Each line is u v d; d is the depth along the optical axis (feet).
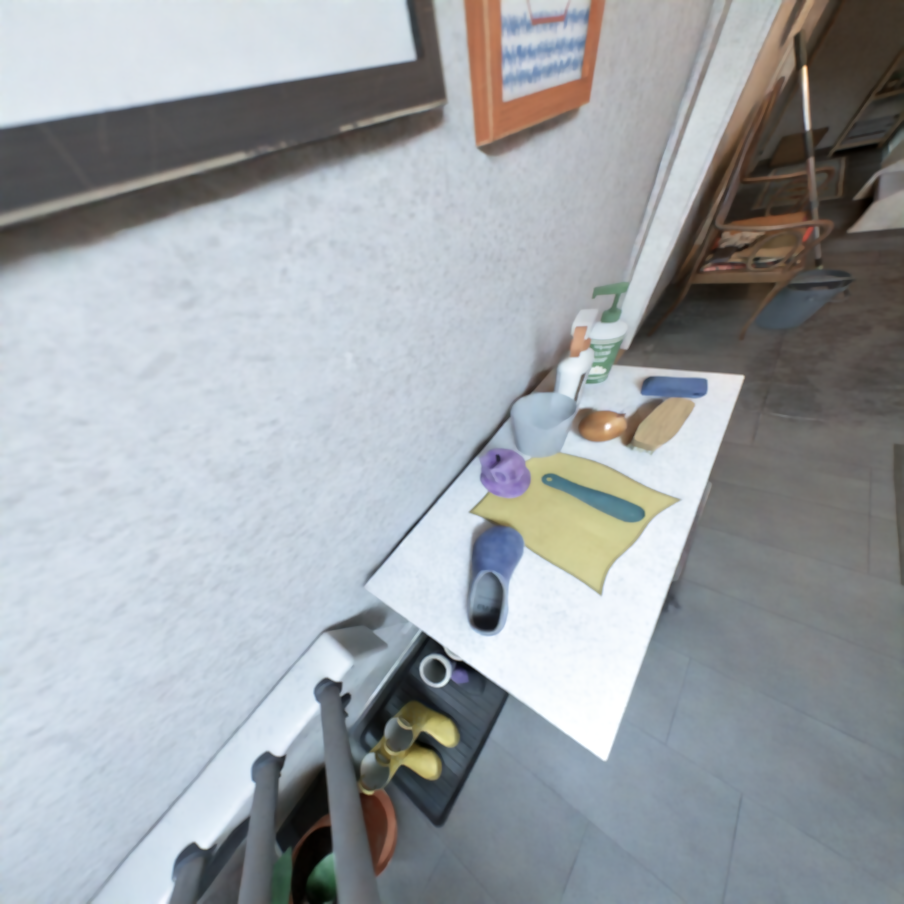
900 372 4.281
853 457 3.653
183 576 0.757
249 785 1.146
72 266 0.407
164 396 0.553
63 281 0.407
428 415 1.325
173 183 0.442
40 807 0.748
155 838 1.109
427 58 0.585
